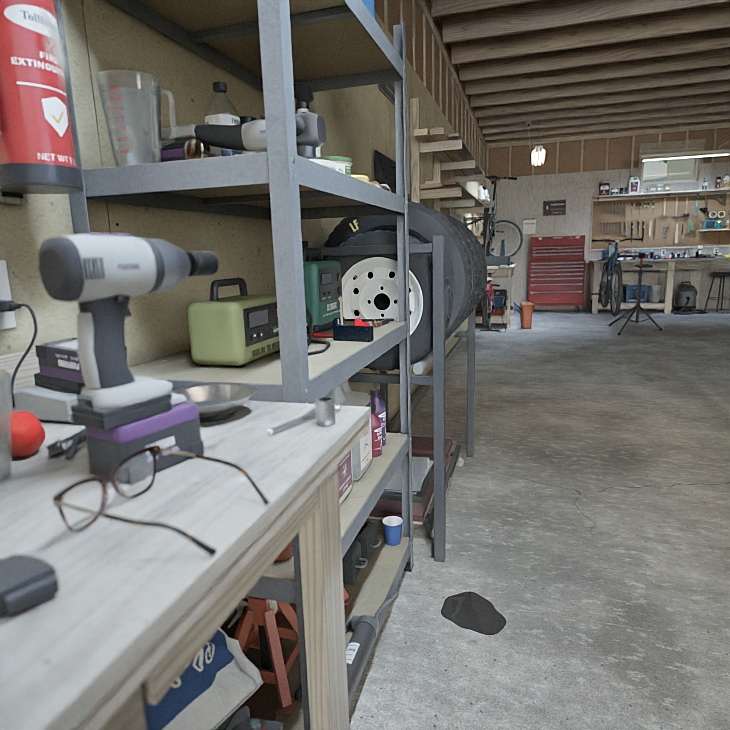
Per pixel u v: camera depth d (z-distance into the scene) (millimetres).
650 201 9291
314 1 1212
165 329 1317
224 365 1171
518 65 5954
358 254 1888
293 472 631
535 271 9619
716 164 8927
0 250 902
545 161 9679
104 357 593
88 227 1030
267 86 874
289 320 946
